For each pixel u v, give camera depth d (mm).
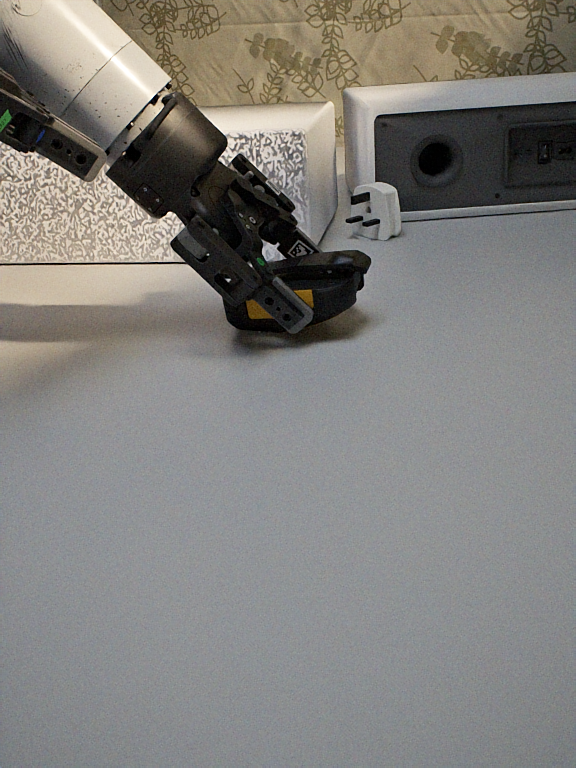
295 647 339
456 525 408
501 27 1208
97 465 481
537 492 430
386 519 416
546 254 790
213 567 389
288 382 567
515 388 539
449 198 919
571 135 912
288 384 564
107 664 337
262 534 411
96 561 399
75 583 385
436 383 552
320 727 302
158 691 322
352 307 691
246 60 1400
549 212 927
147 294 752
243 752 294
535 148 915
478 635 339
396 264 789
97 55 560
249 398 548
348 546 398
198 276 791
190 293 748
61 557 403
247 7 1366
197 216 588
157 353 626
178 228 816
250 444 493
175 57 1457
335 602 362
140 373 595
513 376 555
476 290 711
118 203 816
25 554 407
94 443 505
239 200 610
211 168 624
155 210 603
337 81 1344
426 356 593
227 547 403
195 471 469
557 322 636
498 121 892
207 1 1393
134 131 579
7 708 319
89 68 559
